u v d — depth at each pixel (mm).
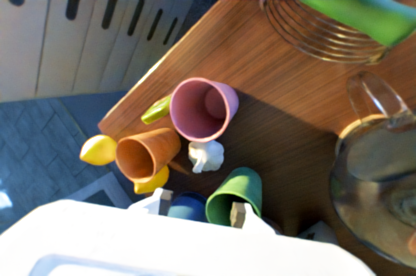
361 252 285
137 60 1029
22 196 2714
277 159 288
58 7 580
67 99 1720
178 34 1164
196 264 93
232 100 229
